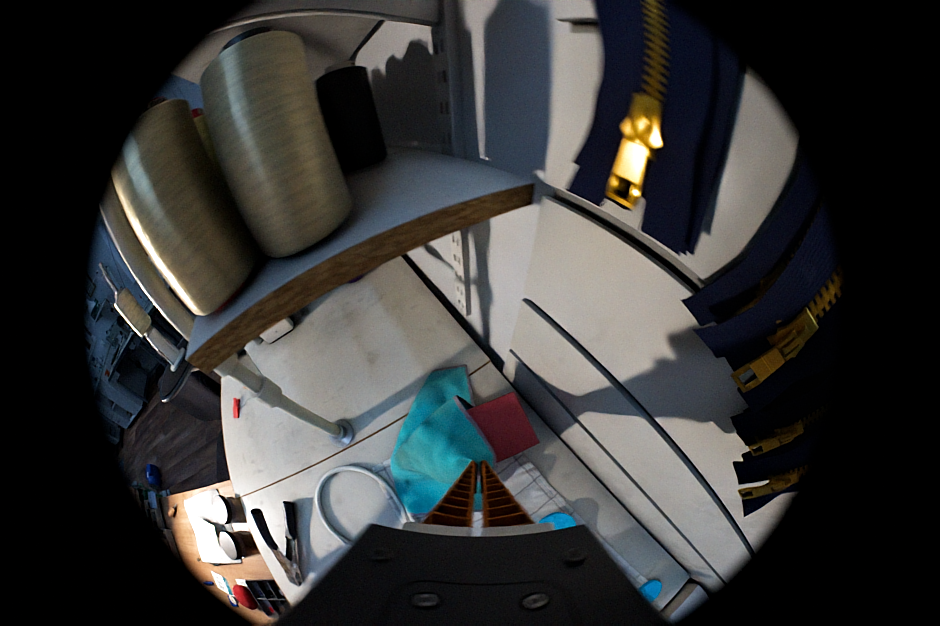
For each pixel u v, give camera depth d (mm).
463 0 53
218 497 145
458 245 302
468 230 259
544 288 173
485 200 118
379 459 271
